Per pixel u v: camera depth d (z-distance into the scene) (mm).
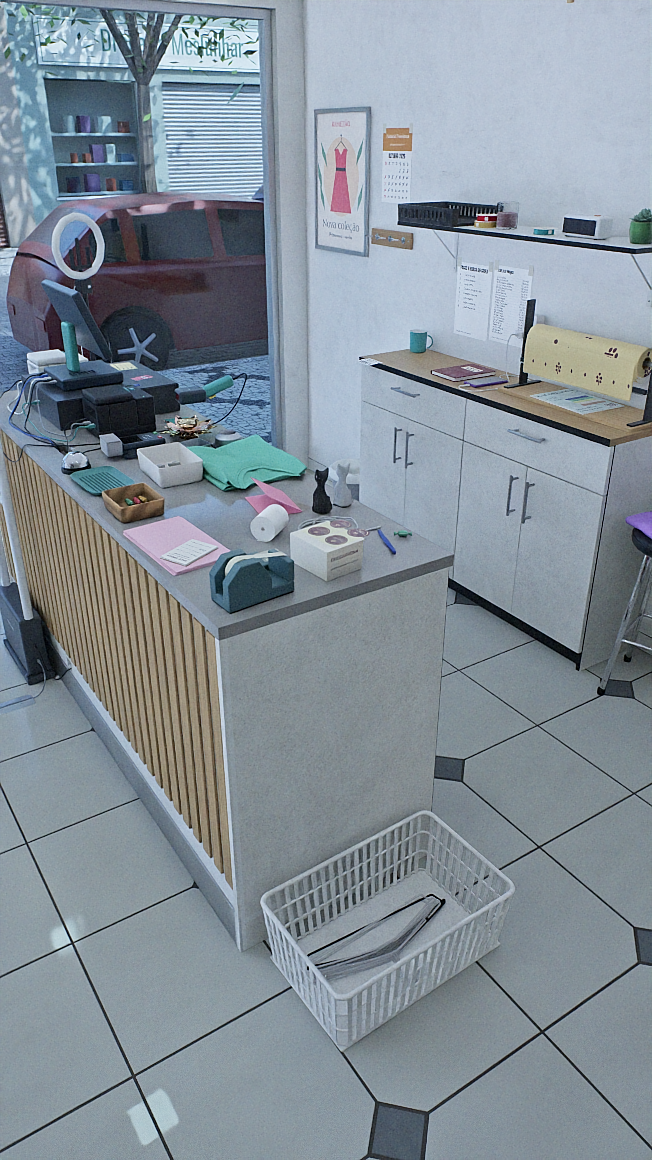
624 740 2796
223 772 1840
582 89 2886
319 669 1846
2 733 2842
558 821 2467
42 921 2159
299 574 1851
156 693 2119
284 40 4049
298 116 4230
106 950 2081
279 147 4238
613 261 2955
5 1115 1731
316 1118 1723
